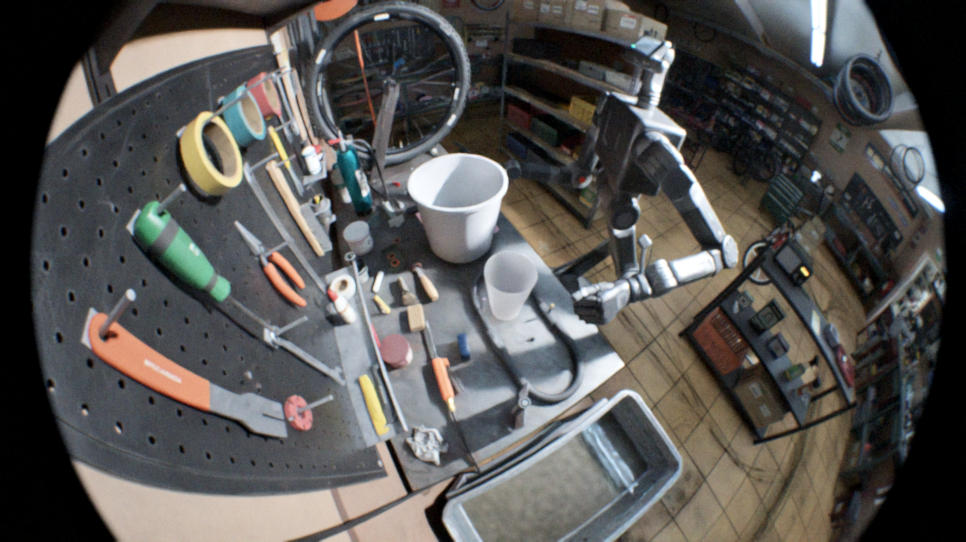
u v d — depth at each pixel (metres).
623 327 1.670
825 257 2.360
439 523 0.488
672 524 0.823
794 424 0.978
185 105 0.121
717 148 4.191
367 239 0.820
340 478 0.233
